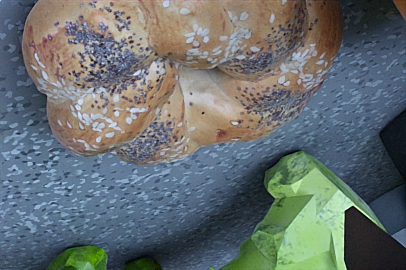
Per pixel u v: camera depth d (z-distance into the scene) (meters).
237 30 0.167
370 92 0.282
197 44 0.163
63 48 0.166
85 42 0.163
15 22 0.180
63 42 0.165
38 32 0.166
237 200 0.334
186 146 0.208
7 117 0.214
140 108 0.179
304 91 0.199
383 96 0.289
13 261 0.313
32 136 0.228
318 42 0.187
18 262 0.316
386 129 0.313
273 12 0.167
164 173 0.283
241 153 0.290
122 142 0.190
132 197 0.293
